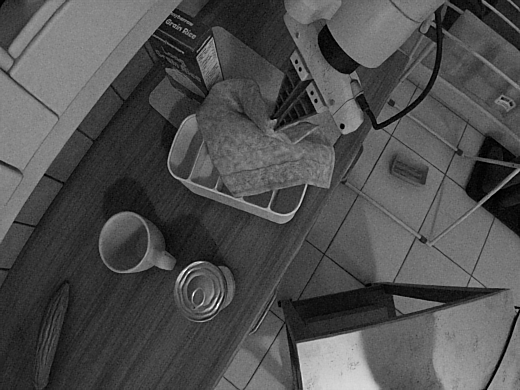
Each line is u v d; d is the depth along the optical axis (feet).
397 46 0.735
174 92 1.845
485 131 4.899
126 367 1.503
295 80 1.061
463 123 4.952
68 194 1.718
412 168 4.727
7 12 0.643
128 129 1.805
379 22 0.664
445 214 4.601
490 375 1.574
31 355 1.507
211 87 1.536
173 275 1.610
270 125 1.217
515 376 1.561
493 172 4.355
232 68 1.878
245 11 1.994
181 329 1.548
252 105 1.347
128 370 1.500
